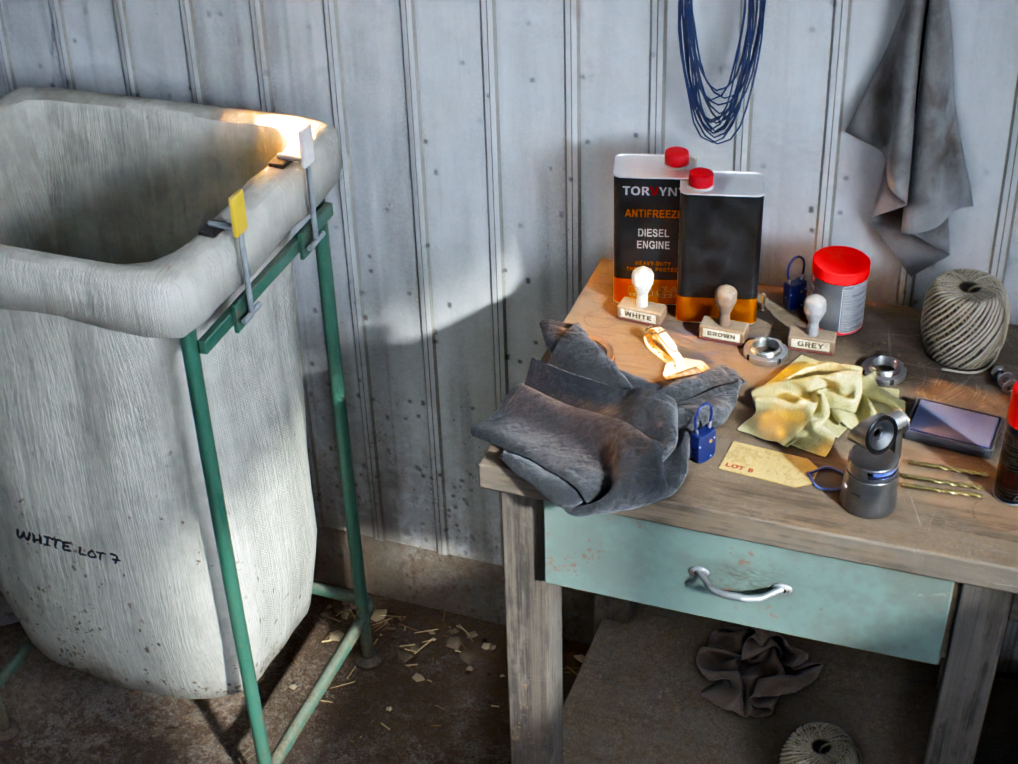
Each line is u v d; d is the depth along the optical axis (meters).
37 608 2.303
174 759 2.494
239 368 2.105
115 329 1.865
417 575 2.748
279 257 2.046
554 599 1.978
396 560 2.746
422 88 2.200
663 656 2.413
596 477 1.765
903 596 1.725
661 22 2.012
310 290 2.476
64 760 2.494
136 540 2.132
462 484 2.588
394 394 2.533
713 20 1.989
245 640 2.166
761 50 1.989
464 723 2.547
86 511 2.137
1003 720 2.265
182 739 2.530
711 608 1.836
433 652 2.687
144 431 2.025
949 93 1.886
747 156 2.075
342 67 2.226
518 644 2.009
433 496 2.625
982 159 1.960
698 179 1.949
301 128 2.001
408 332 2.452
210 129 2.193
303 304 2.497
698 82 1.999
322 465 2.680
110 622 2.246
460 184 2.266
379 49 2.189
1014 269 2.027
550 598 1.957
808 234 2.110
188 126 2.210
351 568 2.555
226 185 2.230
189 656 2.253
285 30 2.226
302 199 2.067
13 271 1.876
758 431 1.844
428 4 2.122
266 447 2.196
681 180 1.984
